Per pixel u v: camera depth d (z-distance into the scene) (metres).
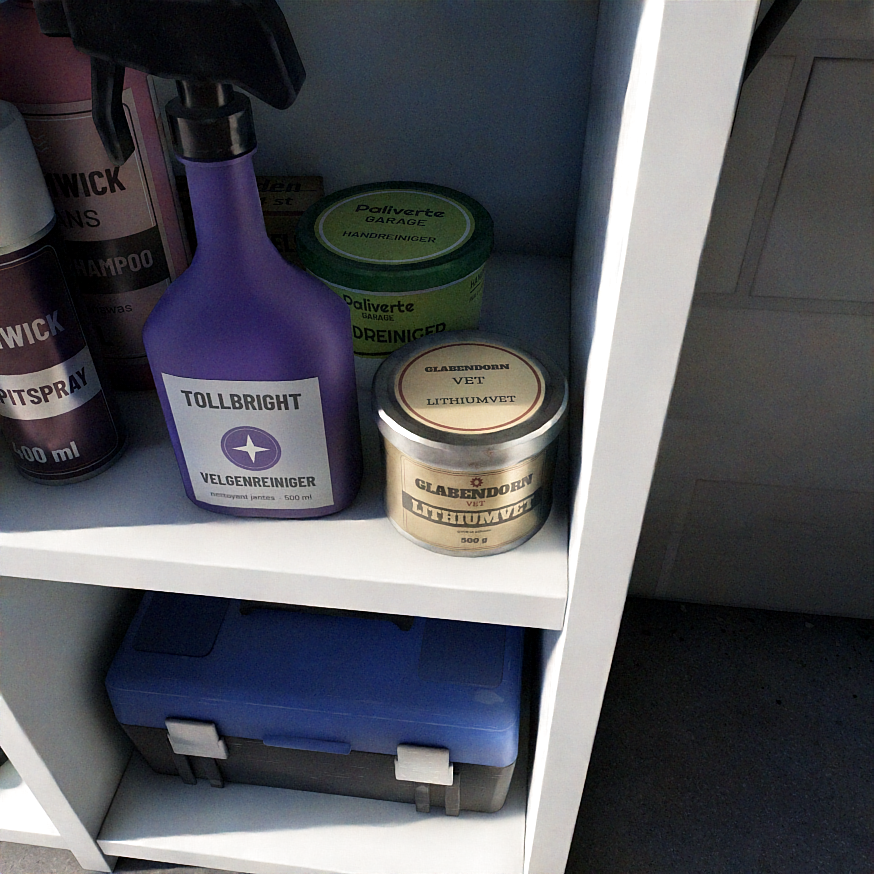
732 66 0.252
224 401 0.411
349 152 0.651
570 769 0.534
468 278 0.512
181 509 0.475
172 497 0.482
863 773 0.815
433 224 0.527
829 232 0.658
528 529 0.451
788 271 0.683
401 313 0.504
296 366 0.398
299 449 0.431
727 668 0.903
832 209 0.646
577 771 0.534
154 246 0.498
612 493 0.373
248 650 0.674
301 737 0.665
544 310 0.626
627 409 0.341
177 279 0.405
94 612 0.679
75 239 0.479
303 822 0.720
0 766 0.760
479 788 0.689
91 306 0.509
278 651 0.673
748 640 0.930
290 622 0.694
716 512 0.869
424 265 0.488
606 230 0.369
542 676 0.633
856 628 0.941
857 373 0.740
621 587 0.413
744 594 0.946
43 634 0.607
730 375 0.757
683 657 0.914
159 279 0.511
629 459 0.359
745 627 0.942
